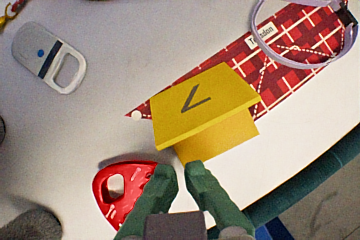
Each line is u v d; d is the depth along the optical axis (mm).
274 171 336
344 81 344
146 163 336
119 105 350
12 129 351
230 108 246
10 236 239
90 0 366
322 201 1082
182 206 335
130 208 307
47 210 338
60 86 349
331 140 337
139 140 345
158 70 353
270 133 341
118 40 358
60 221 336
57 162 345
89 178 342
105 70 355
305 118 341
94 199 339
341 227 1062
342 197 1078
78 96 353
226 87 284
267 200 390
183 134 242
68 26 363
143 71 353
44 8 367
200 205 208
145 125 347
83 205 338
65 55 353
